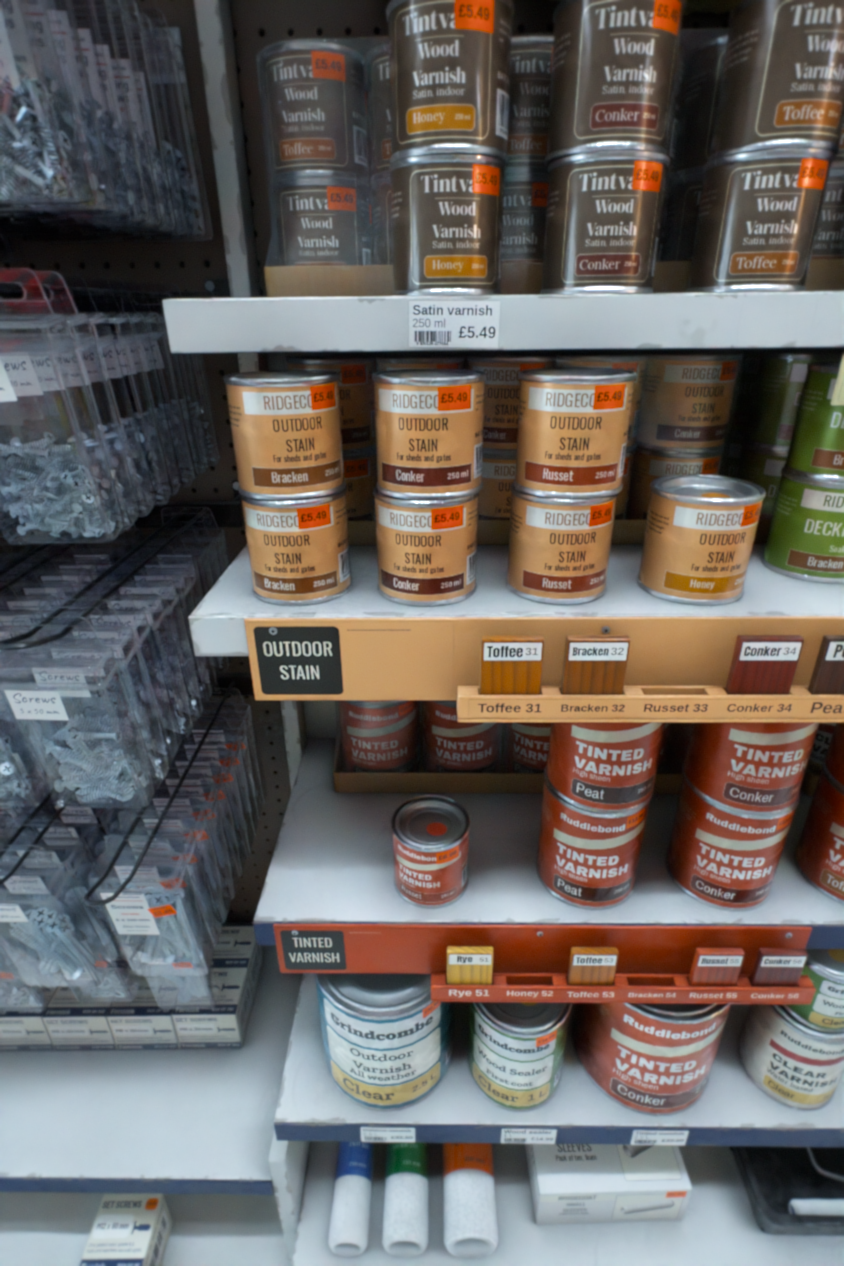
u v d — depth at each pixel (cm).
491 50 38.1
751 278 42.5
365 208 51.1
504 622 45.8
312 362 53.5
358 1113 71.3
